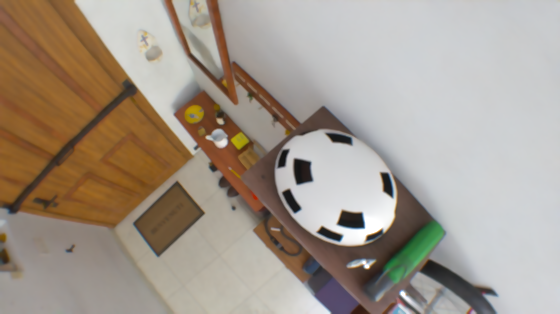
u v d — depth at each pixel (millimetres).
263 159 562
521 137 236
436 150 394
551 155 207
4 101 668
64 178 1235
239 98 1129
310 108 675
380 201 427
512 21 170
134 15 937
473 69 246
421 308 796
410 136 430
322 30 424
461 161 357
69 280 1139
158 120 1603
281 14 478
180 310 1941
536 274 314
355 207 421
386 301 468
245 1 537
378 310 462
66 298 1011
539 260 295
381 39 337
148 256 2082
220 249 2127
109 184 1637
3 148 769
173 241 2132
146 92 1360
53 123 941
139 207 2218
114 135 1364
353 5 330
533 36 160
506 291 422
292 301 1996
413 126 407
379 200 426
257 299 1998
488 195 342
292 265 1672
